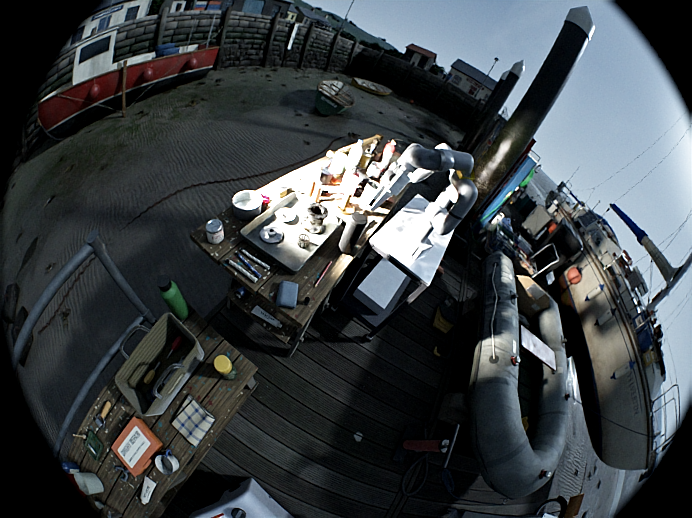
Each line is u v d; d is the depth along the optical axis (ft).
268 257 2.754
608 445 3.006
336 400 4.265
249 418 3.378
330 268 3.073
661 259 4.419
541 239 22.401
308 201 3.621
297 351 4.663
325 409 4.058
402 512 2.765
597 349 6.906
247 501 1.671
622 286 6.789
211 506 1.415
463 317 7.107
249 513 1.508
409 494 3.077
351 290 5.326
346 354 5.026
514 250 7.829
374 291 5.121
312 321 5.250
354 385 4.611
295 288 2.607
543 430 3.256
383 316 5.184
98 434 0.787
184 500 1.519
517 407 3.097
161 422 1.612
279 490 2.601
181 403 1.921
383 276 5.502
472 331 6.846
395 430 4.173
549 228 14.842
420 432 4.263
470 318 6.982
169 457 1.278
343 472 3.238
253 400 3.644
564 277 12.175
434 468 3.676
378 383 4.813
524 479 1.966
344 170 4.901
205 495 1.863
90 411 0.912
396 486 3.229
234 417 3.266
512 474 2.132
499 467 2.374
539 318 6.322
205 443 2.413
